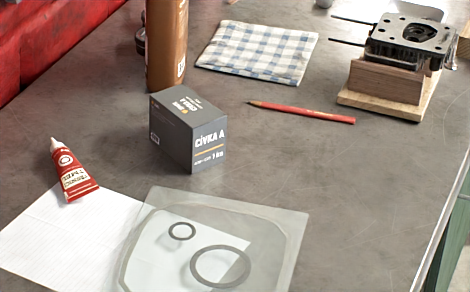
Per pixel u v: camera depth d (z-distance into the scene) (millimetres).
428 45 1629
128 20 1896
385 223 1438
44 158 1525
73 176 1458
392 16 1706
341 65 1798
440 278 2180
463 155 1587
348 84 1687
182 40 1655
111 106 1652
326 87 1734
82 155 1536
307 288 1319
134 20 1897
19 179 1480
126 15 1912
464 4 2021
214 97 1690
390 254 1383
